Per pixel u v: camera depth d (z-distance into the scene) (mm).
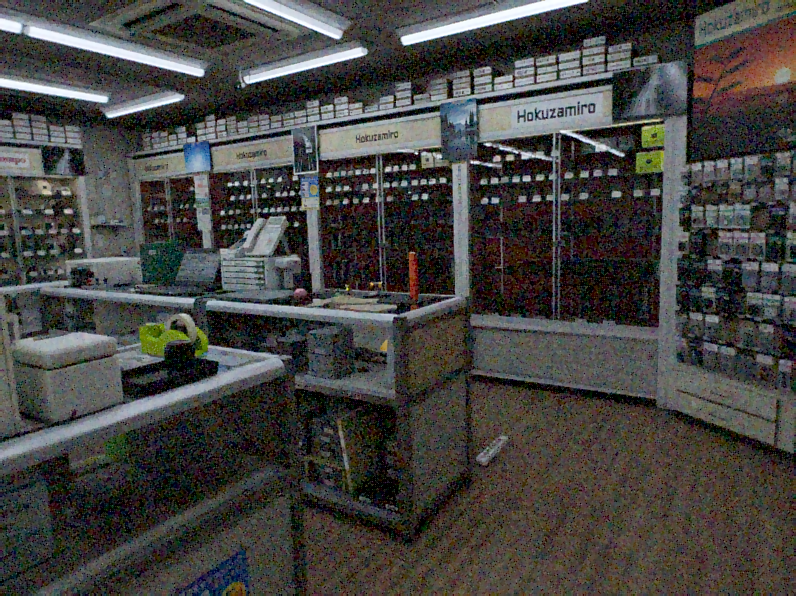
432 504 2285
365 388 2207
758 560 1961
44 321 3587
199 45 3588
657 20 3513
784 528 2151
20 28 3085
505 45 3925
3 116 5135
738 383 2907
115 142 6349
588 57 3478
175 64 3918
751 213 2903
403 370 2039
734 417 2930
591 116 3517
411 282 2461
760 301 2773
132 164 6335
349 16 3267
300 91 5082
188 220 6063
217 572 1298
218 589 1303
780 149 2708
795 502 2337
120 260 3593
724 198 2913
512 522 2265
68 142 5468
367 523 2295
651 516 2272
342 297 2403
